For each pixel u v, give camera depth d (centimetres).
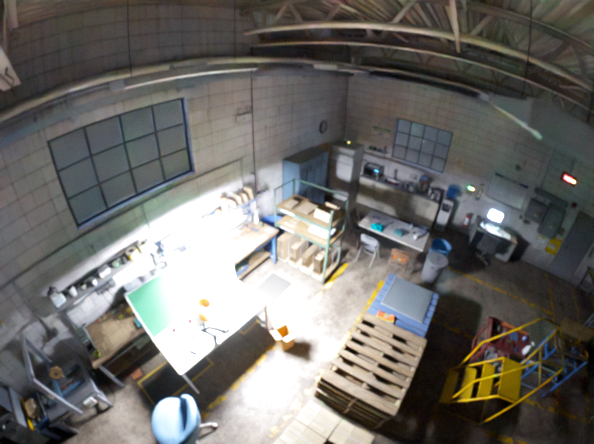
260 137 478.6
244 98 407.3
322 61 481.3
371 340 311.6
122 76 208.6
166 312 307.7
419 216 667.0
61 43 150.1
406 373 267.4
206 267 343.1
